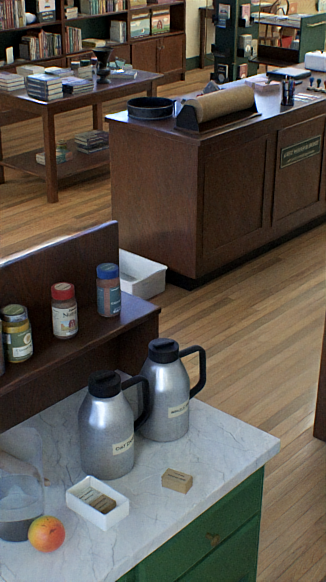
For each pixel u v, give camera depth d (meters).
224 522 2.049
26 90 5.921
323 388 3.505
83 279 2.186
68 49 8.259
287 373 4.092
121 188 4.942
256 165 4.900
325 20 7.915
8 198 6.242
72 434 2.135
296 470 3.433
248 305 4.724
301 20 7.637
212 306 4.713
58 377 2.230
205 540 2.005
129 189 4.900
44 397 2.212
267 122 4.797
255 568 2.314
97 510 1.849
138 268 4.983
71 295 2.018
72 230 5.693
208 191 4.630
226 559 2.119
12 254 5.343
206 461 2.039
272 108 4.970
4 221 5.838
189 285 4.865
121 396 1.926
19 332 1.917
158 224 4.837
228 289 4.903
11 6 7.601
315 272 5.109
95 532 1.820
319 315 4.620
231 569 2.158
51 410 2.230
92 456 1.948
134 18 8.807
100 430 1.907
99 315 2.175
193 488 1.950
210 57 10.362
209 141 4.451
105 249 2.214
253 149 4.828
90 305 2.224
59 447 2.087
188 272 4.806
